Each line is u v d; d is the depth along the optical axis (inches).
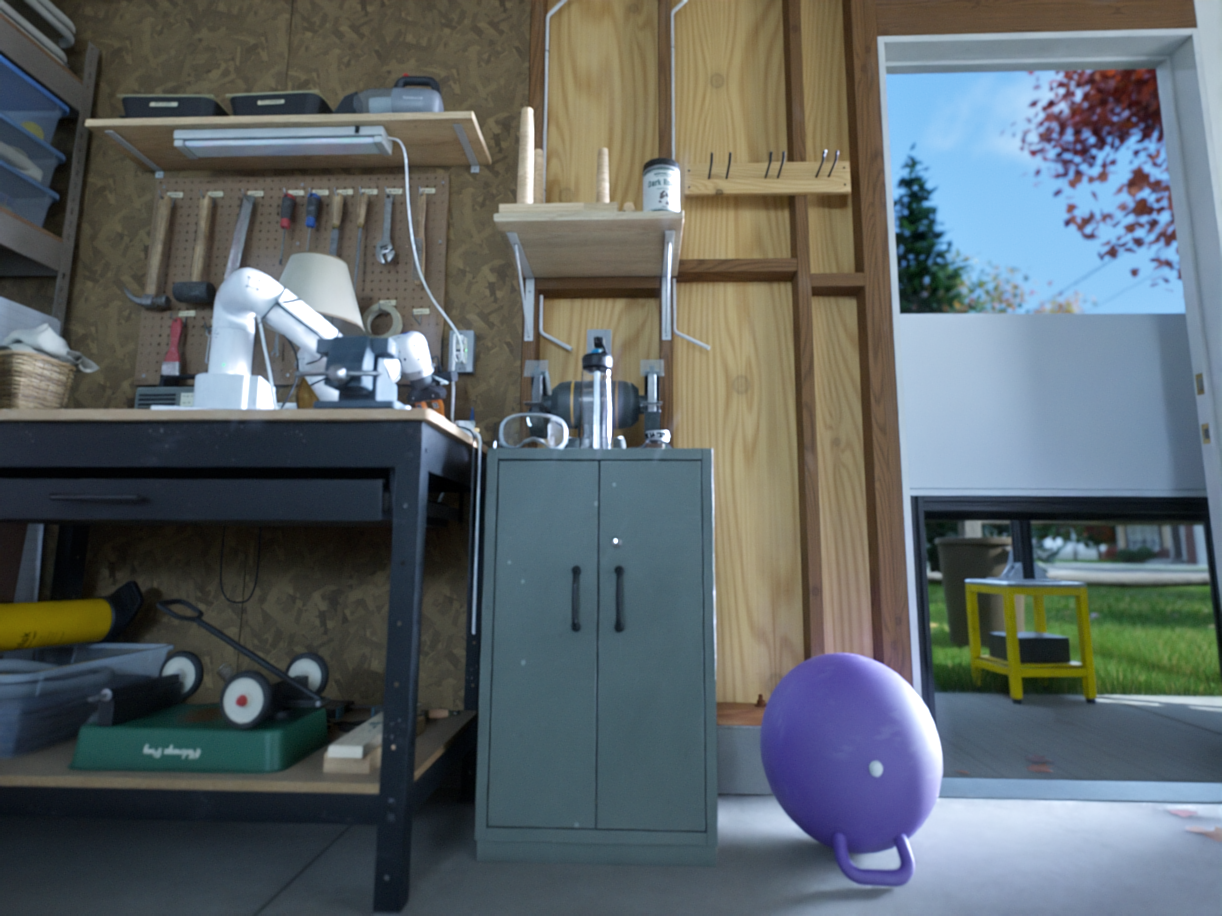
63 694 57.67
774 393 80.84
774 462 79.65
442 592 75.72
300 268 68.50
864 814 52.62
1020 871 54.32
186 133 76.13
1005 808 67.69
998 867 54.99
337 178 82.56
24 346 62.20
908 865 51.86
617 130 86.62
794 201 81.13
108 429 53.42
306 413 52.01
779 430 80.17
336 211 79.66
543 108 86.21
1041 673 115.28
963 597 167.99
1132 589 419.52
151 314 81.00
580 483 59.28
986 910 48.36
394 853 47.88
